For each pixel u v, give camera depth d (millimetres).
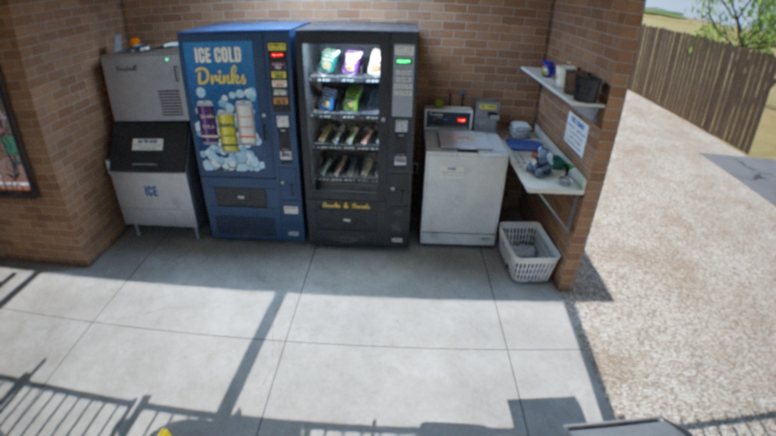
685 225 4256
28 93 2582
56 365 2385
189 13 3571
